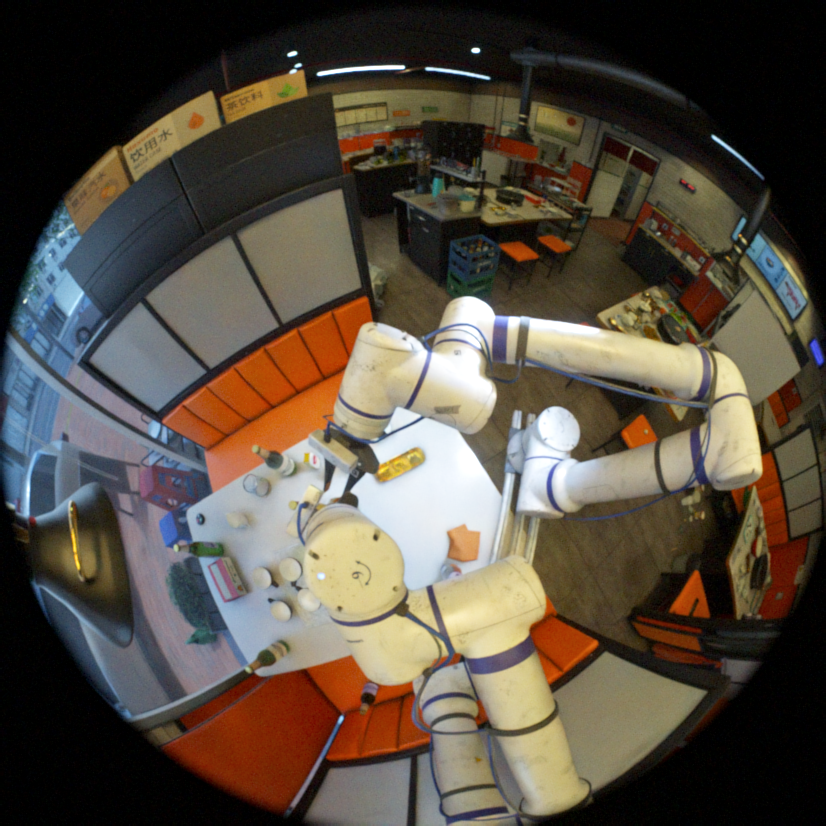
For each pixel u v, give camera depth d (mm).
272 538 942
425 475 1056
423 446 1104
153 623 1093
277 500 1009
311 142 530
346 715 758
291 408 1506
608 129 1532
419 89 2410
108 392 2216
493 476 1794
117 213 233
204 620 939
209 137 279
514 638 214
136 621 1024
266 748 263
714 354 265
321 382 1586
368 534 227
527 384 2084
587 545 1559
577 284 2683
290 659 716
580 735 233
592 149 2145
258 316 1026
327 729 602
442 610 238
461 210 1843
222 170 436
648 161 1496
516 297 2511
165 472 1317
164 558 1432
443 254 2160
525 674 183
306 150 553
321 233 867
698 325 2530
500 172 3780
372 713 746
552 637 828
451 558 914
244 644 718
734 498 1155
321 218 805
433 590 268
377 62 1164
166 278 573
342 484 1042
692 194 1227
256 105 313
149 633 1014
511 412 1985
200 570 1252
